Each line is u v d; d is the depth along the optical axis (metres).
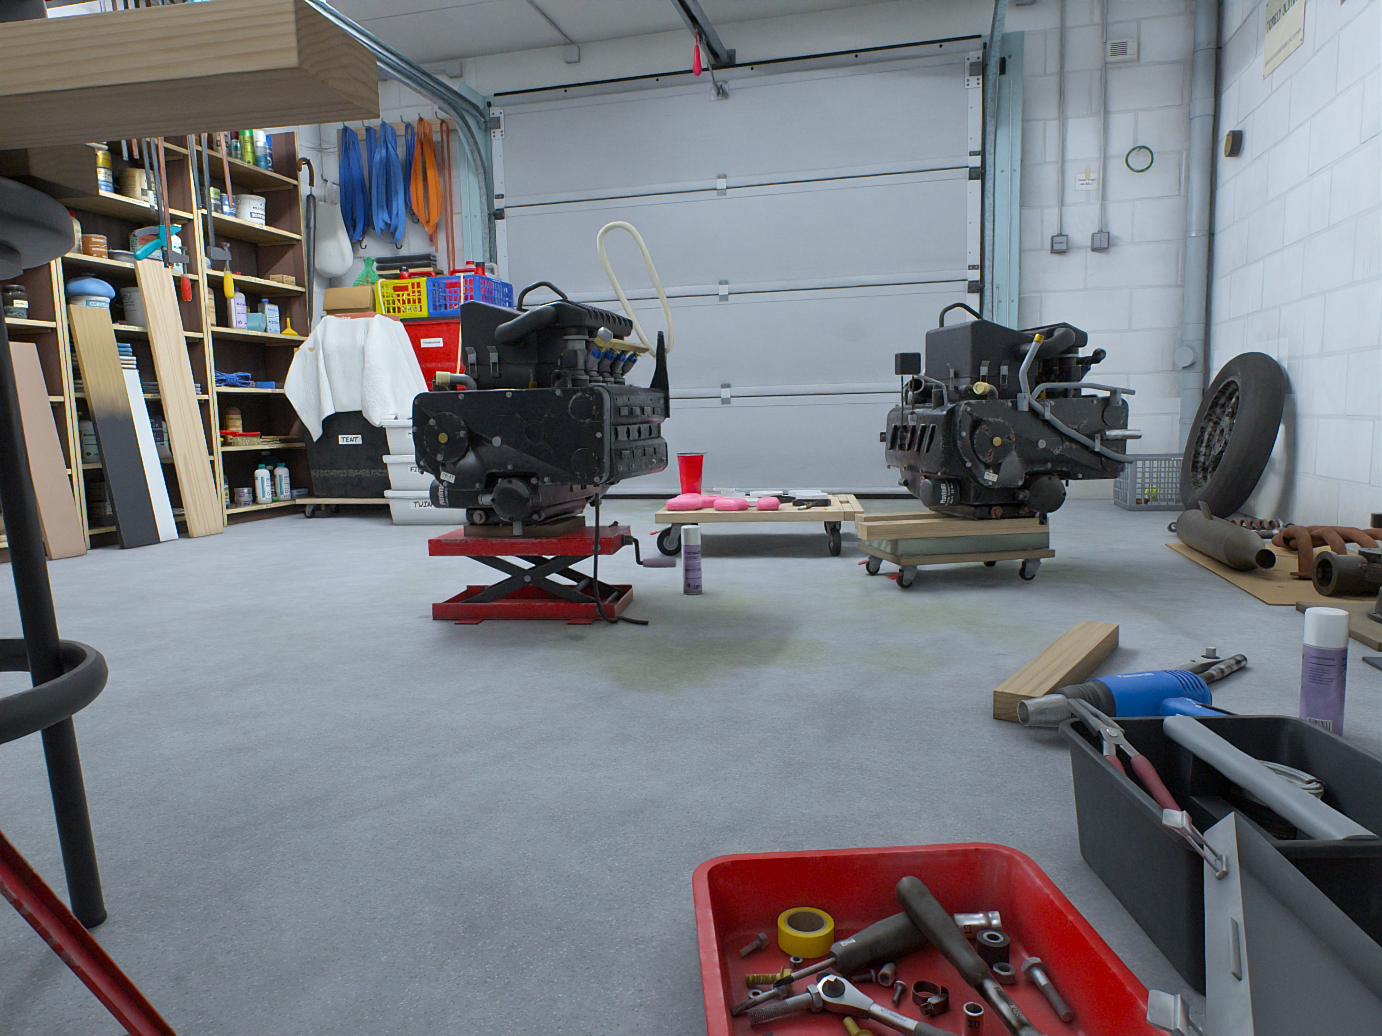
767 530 3.598
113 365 3.574
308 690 1.594
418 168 5.050
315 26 0.514
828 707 1.434
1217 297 4.112
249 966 0.786
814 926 0.806
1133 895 0.814
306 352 4.356
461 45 4.859
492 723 1.397
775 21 4.603
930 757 1.218
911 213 4.502
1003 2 3.545
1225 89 4.022
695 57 4.202
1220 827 0.657
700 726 1.361
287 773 1.218
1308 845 0.672
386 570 2.859
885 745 1.266
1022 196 4.417
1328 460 2.949
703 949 0.682
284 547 3.450
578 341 2.013
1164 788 0.872
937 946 0.728
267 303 4.540
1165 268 4.302
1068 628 1.902
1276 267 3.410
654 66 4.779
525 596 2.335
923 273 4.517
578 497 2.234
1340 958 0.644
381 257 5.174
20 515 0.791
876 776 1.160
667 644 1.852
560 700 1.503
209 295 4.160
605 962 0.779
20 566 0.796
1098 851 0.887
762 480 4.847
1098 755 0.854
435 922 0.847
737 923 0.813
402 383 4.316
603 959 0.783
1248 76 3.721
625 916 0.850
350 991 0.748
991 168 4.339
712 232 4.755
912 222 4.506
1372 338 2.663
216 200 4.182
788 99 4.583
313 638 1.979
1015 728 1.320
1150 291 4.329
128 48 0.513
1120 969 0.645
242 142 4.394
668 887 0.900
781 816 1.052
